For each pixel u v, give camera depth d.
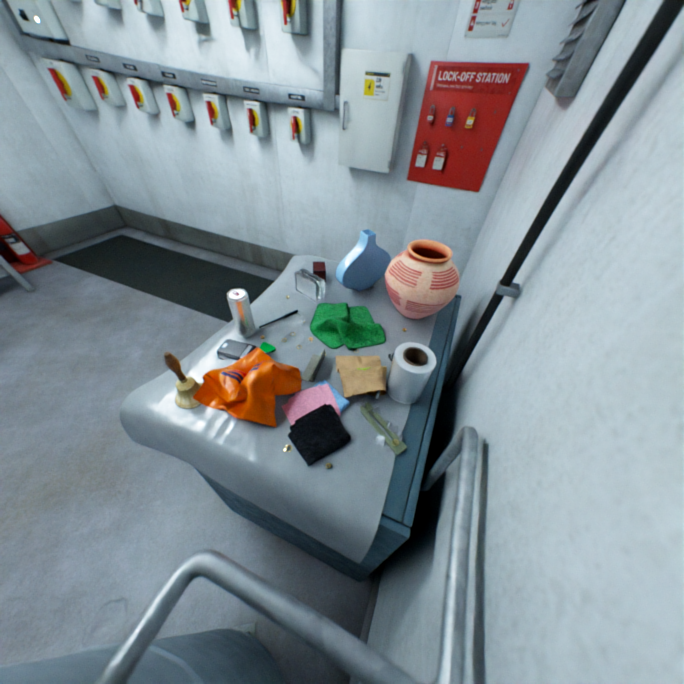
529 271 0.568
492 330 0.697
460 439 0.485
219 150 2.413
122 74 2.351
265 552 1.315
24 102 2.627
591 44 0.695
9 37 2.485
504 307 0.659
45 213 2.907
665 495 0.175
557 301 0.396
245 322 0.821
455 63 1.554
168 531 1.355
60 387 1.882
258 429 0.656
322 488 0.574
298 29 1.657
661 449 0.186
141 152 2.756
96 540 1.326
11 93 2.557
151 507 1.421
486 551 0.354
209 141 2.398
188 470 1.551
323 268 1.079
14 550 1.303
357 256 0.952
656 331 0.220
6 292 2.521
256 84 1.929
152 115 2.464
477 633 0.321
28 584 1.229
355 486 0.579
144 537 1.337
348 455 0.627
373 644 0.855
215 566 0.314
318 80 1.837
